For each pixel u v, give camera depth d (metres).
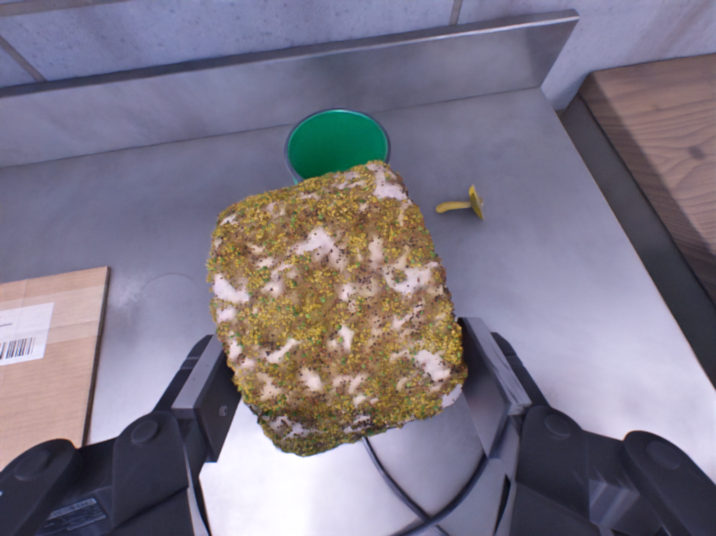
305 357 0.084
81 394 0.261
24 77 0.298
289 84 0.331
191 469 0.075
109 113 0.325
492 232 0.317
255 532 0.227
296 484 0.238
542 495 0.058
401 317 0.084
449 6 0.308
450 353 0.088
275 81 0.325
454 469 0.239
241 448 0.248
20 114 0.309
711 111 0.373
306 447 0.097
